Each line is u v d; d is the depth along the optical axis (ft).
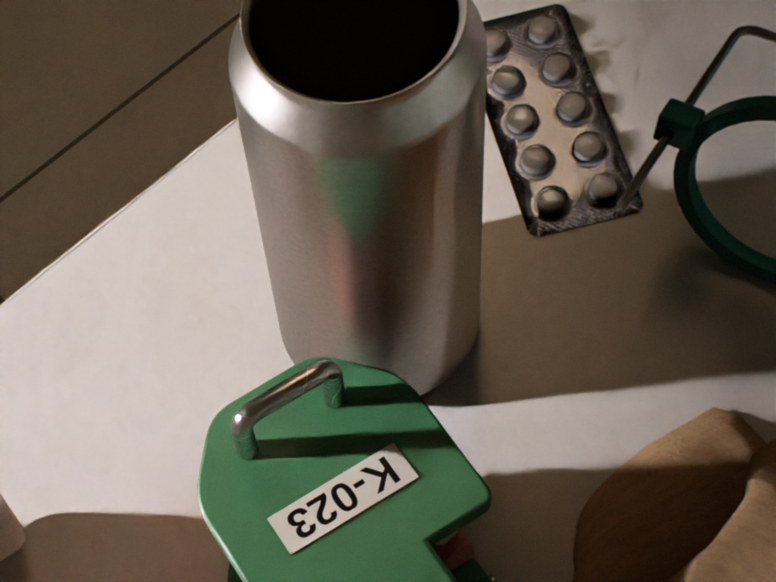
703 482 1.637
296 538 1.422
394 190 1.381
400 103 1.312
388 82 1.597
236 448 1.453
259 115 1.358
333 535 1.419
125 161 5.573
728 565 1.394
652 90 1.906
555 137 1.895
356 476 1.440
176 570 1.723
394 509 1.422
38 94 5.764
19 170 5.625
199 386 1.819
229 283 1.875
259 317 1.848
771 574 1.377
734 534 1.407
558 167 1.876
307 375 1.411
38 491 1.791
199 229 1.915
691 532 1.598
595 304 1.791
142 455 1.791
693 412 1.715
